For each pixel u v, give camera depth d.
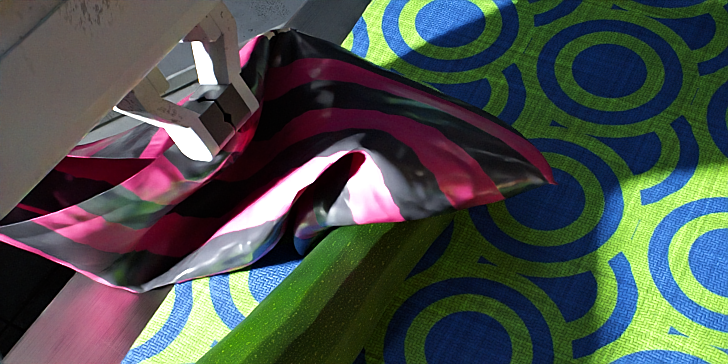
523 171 0.487
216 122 0.433
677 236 0.530
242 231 0.497
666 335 0.499
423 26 0.621
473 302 0.516
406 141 0.471
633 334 0.501
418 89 0.523
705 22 0.609
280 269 0.533
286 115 0.537
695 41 0.602
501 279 0.522
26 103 0.370
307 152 0.479
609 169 0.555
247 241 0.495
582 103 0.581
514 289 0.518
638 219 0.537
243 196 0.526
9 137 0.366
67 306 0.532
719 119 0.569
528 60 0.601
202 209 0.546
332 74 0.527
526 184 0.489
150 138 0.465
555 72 0.595
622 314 0.507
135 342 0.515
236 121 0.440
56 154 0.378
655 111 0.575
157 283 0.529
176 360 0.508
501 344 0.502
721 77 0.586
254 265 0.536
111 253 0.500
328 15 0.635
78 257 0.492
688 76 0.587
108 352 0.516
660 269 0.520
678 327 0.501
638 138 0.565
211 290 0.529
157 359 0.509
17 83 0.367
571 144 0.566
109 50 0.389
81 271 0.511
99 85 0.387
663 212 0.538
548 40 0.609
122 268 0.518
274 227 0.486
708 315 0.504
